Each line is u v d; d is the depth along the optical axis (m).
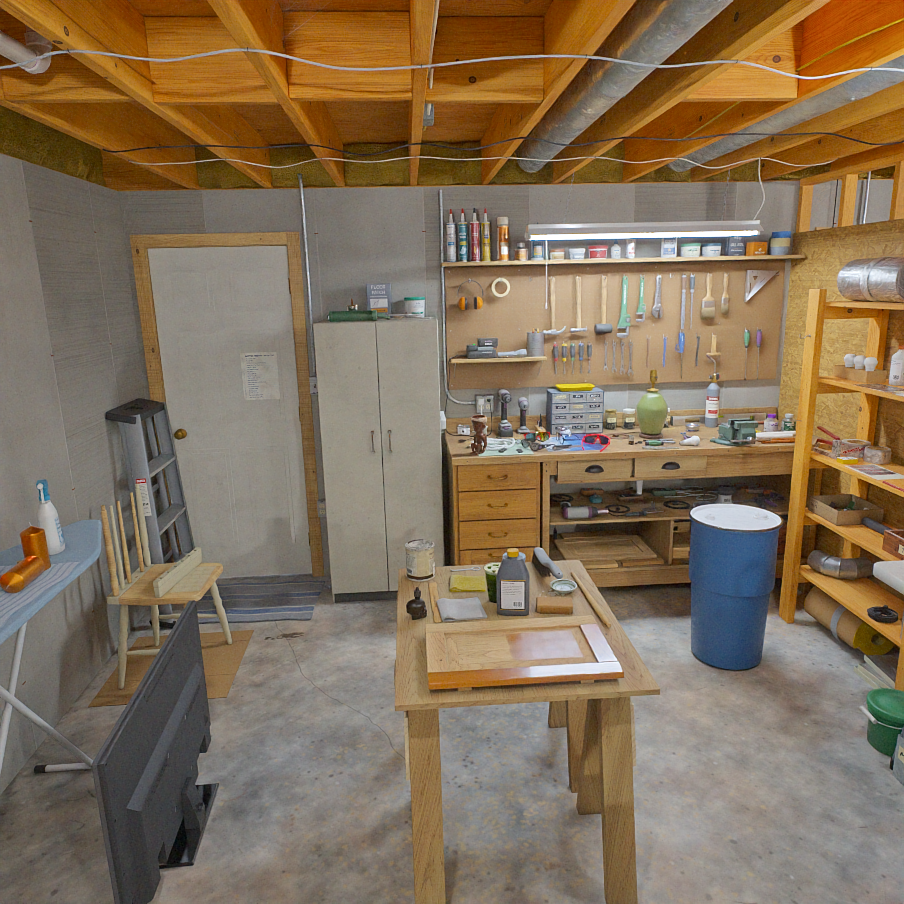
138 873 1.947
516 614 2.250
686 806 2.385
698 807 2.379
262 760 2.668
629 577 3.855
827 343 3.786
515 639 2.034
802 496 3.458
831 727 2.782
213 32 2.020
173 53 2.025
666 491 4.162
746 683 3.097
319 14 1.993
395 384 3.694
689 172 3.968
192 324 3.969
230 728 2.867
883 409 3.357
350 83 2.040
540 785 2.501
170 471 4.034
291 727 2.864
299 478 4.223
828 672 3.167
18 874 2.171
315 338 3.609
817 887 2.057
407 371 3.683
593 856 2.187
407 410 3.731
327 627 3.697
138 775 1.992
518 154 3.492
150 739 2.102
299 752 2.709
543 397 4.200
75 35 1.572
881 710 2.587
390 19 2.009
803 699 2.970
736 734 2.754
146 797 1.976
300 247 3.901
